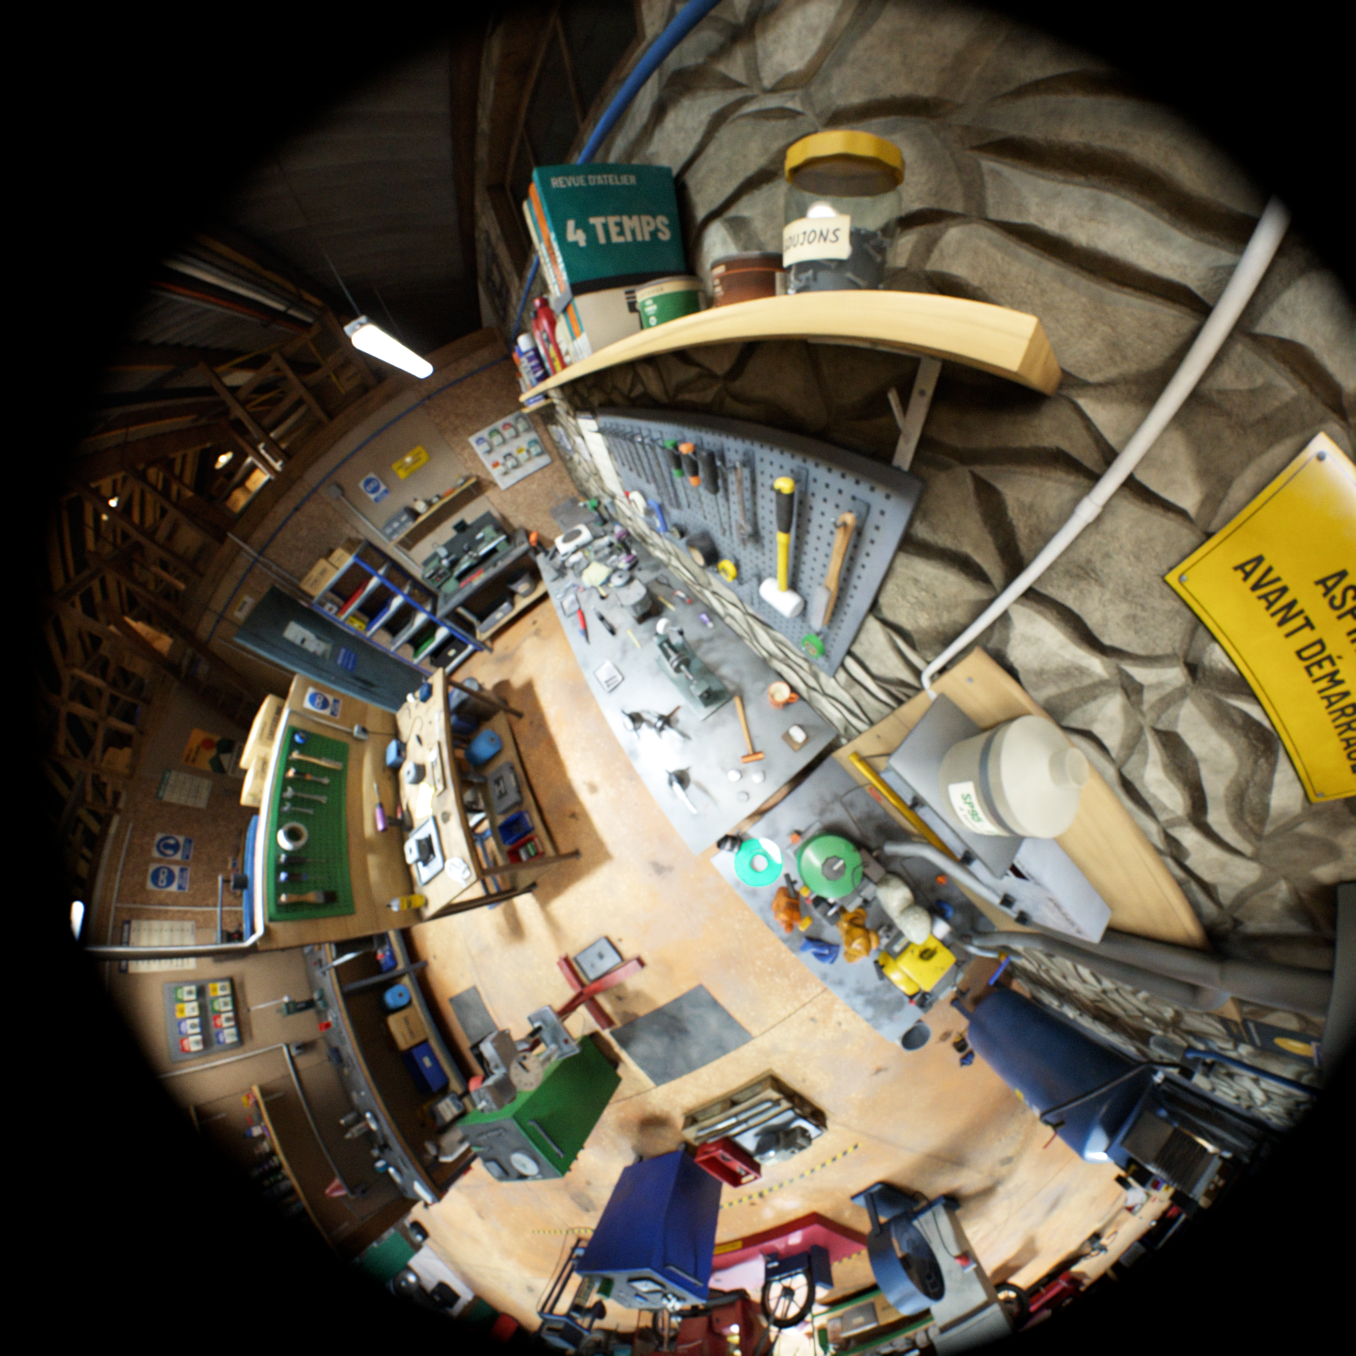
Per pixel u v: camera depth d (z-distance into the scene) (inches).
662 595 53.66
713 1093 27.21
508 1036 16.03
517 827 56.19
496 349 38.00
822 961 27.19
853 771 39.50
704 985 44.09
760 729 39.70
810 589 21.83
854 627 20.33
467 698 66.15
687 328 4.47
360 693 50.33
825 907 28.19
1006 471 6.66
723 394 14.25
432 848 29.62
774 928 31.64
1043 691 10.19
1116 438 2.93
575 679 86.88
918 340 2.17
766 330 3.51
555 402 42.57
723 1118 20.94
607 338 8.51
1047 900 10.66
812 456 12.81
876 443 10.18
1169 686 4.34
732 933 50.77
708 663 45.44
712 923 52.16
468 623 95.63
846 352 7.58
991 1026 21.65
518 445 65.96
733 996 42.47
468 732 77.01
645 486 34.63
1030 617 9.19
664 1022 38.44
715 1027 37.96
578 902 54.10
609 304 7.01
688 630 48.93
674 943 49.66
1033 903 12.22
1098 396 2.63
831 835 30.48
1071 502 5.32
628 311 7.79
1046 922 11.40
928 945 22.63
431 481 52.23
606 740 76.13
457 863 29.11
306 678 21.77
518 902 52.59
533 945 46.73
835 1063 30.51
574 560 62.21
